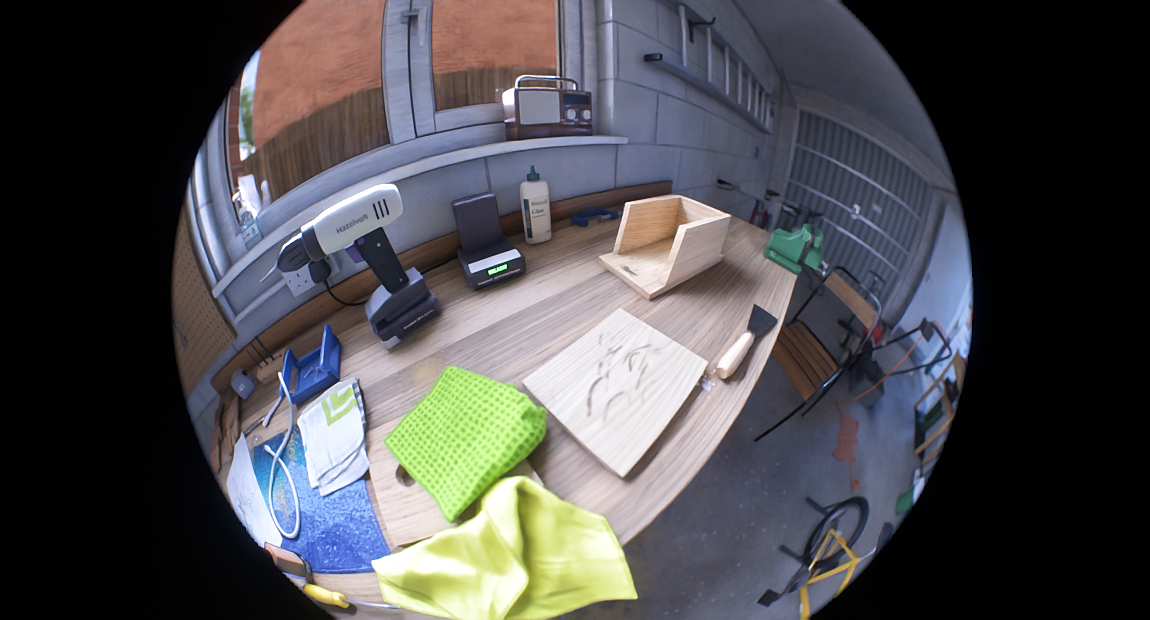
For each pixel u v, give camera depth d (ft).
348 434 0.608
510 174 1.803
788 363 2.443
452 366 0.928
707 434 0.730
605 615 1.073
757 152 5.246
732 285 1.450
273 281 0.827
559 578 0.363
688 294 1.383
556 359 0.991
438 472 0.580
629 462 0.649
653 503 0.562
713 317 1.220
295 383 0.765
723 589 1.018
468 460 0.593
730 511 2.072
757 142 4.950
